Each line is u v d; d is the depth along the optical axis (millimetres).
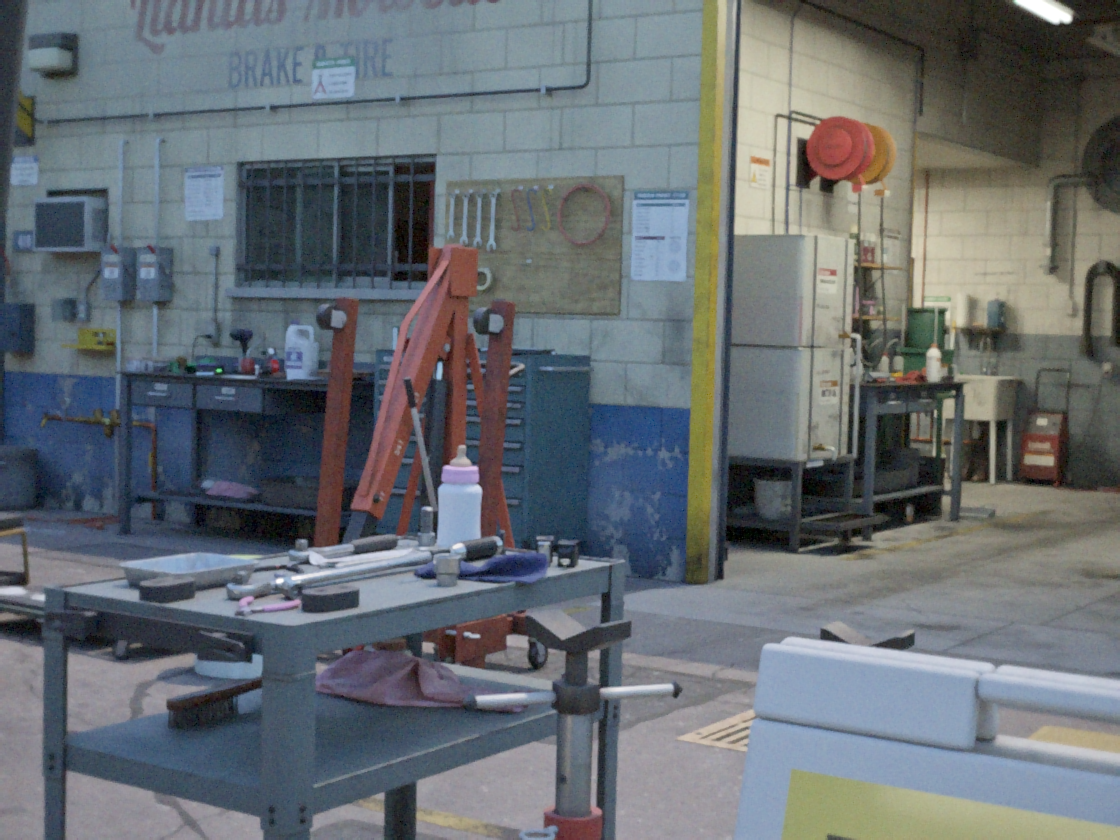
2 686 5422
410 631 2333
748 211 9804
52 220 10155
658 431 8070
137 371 9180
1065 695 1445
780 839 1550
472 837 3959
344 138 9069
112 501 10134
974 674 1495
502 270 8513
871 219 11271
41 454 10474
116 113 10017
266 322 9417
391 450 5718
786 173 10186
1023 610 7475
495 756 4707
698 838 3997
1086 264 13900
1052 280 14057
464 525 2844
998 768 1461
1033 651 6501
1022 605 7614
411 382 5711
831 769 1539
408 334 8874
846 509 9739
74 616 2292
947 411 13977
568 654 2077
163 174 9820
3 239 10584
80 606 2330
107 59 10042
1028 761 1521
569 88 8211
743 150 9713
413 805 3052
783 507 9341
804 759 1555
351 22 9018
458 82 8647
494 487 5657
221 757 2320
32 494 10293
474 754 2477
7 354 10617
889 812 1502
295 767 2144
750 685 5734
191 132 9686
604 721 2824
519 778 4485
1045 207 14069
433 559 2690
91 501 10235
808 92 10379
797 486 9155
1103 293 13831
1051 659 6348
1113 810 1403
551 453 7972
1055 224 13942
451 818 4101
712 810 4233
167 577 2354
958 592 7951
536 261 8399
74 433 10304
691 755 4775
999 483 13966
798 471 9150
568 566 2741
